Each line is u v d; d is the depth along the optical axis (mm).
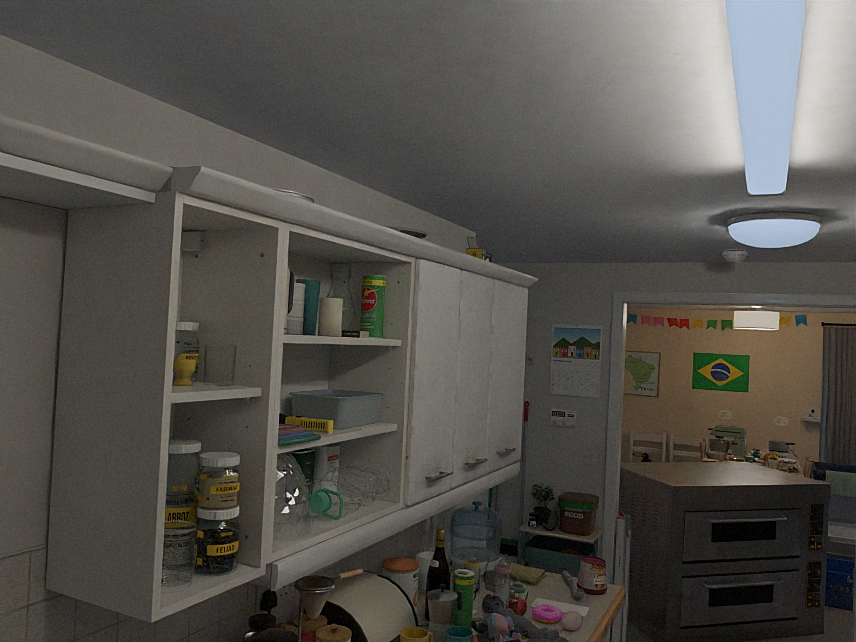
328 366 2087
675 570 4265
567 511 3814
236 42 1188
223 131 1693
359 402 1854
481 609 2401
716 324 7906
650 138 1617
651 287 3914
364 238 1695
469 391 2342
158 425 1182
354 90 1397
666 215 2531
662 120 1485
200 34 1162
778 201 2204
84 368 1271
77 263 1294
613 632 3930
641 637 4387
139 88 1442
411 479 1979
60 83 1299
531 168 1951
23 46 1231
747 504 4412
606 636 3913
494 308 2532
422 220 2672
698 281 3805
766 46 915
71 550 1264
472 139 1699
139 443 1200
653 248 3372
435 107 1477
